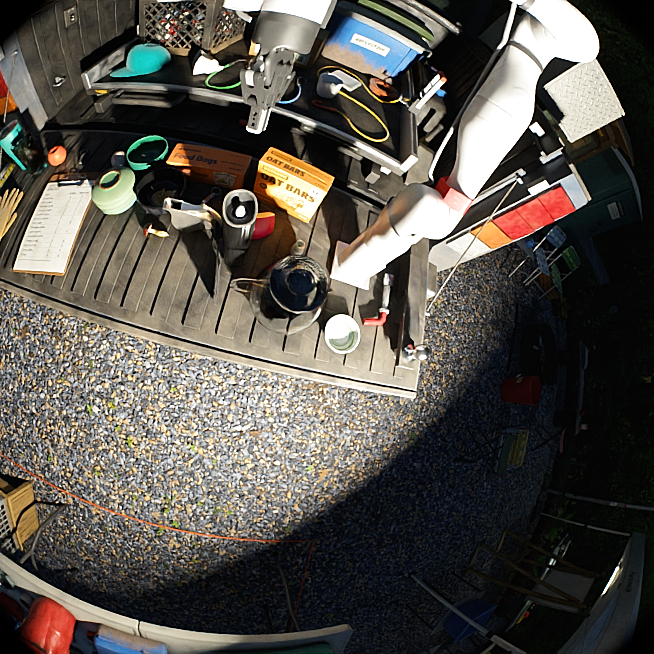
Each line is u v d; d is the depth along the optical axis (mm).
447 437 1792
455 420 1858
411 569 1532
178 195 456
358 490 1455
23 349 752
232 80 502
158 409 1089
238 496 1176
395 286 720
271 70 179
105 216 427
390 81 755
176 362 1166
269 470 1272
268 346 560
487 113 209
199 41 409
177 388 1149
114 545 794
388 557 1471
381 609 1366
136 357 1083
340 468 1430
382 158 662
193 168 476
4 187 245
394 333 696
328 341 589
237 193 358
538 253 2128
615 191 1635
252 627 960
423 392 1749
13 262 294
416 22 549
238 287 546
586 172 2002
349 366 626
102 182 366
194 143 540
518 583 2135
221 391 1243
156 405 1091
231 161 504
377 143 668
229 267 546
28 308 789
